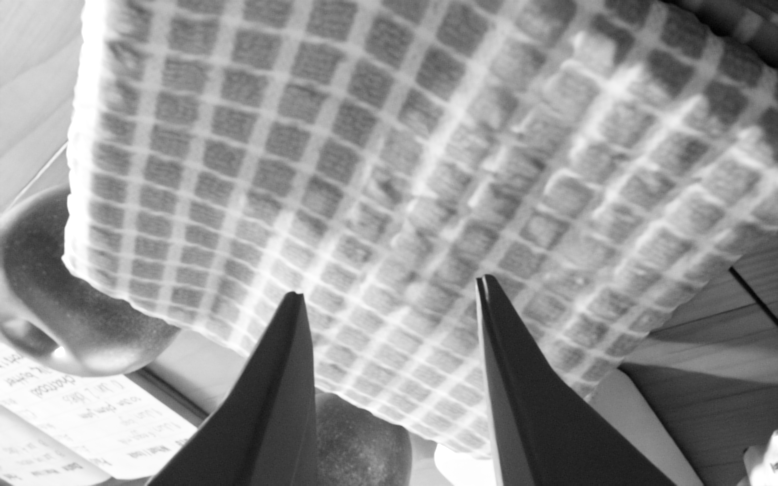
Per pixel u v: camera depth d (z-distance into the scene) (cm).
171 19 14.5
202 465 8.9
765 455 27.4
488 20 14.2
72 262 22.0
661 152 15.1
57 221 27.5
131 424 47.2
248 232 19.6
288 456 10.5
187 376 42.7
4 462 60.4
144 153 17.8
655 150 15.2
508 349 10.6
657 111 14.5
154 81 15.9
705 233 16.1
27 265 26.7
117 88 16.0
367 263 19.2
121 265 21.5
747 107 14.2
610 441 8.8
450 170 16.8
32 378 46.1
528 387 9.8
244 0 14.3
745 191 15.2
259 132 17.2
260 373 10.4
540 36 14.1
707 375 29.7
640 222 16.5
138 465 51.7
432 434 24.5
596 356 19.7
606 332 19.0
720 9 14.5
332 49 15.5
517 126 15.6
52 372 44.8
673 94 14.1
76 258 21.7
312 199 18.2
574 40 14.0
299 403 11.3
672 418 32.4
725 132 14.5
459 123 15.9
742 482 29.0
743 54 14.1
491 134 15.8
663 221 16.3
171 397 44.5
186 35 14.8
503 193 16.8
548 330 19.4
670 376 30.4
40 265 26.7
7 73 28.7
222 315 23.3
